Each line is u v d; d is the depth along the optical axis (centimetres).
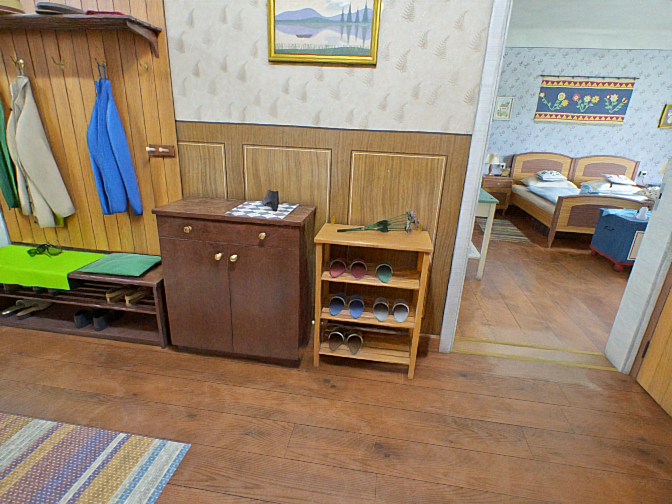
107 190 212.3
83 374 197.5
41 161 216.7
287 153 205.5
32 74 210.8
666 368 189.7
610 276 365.1
